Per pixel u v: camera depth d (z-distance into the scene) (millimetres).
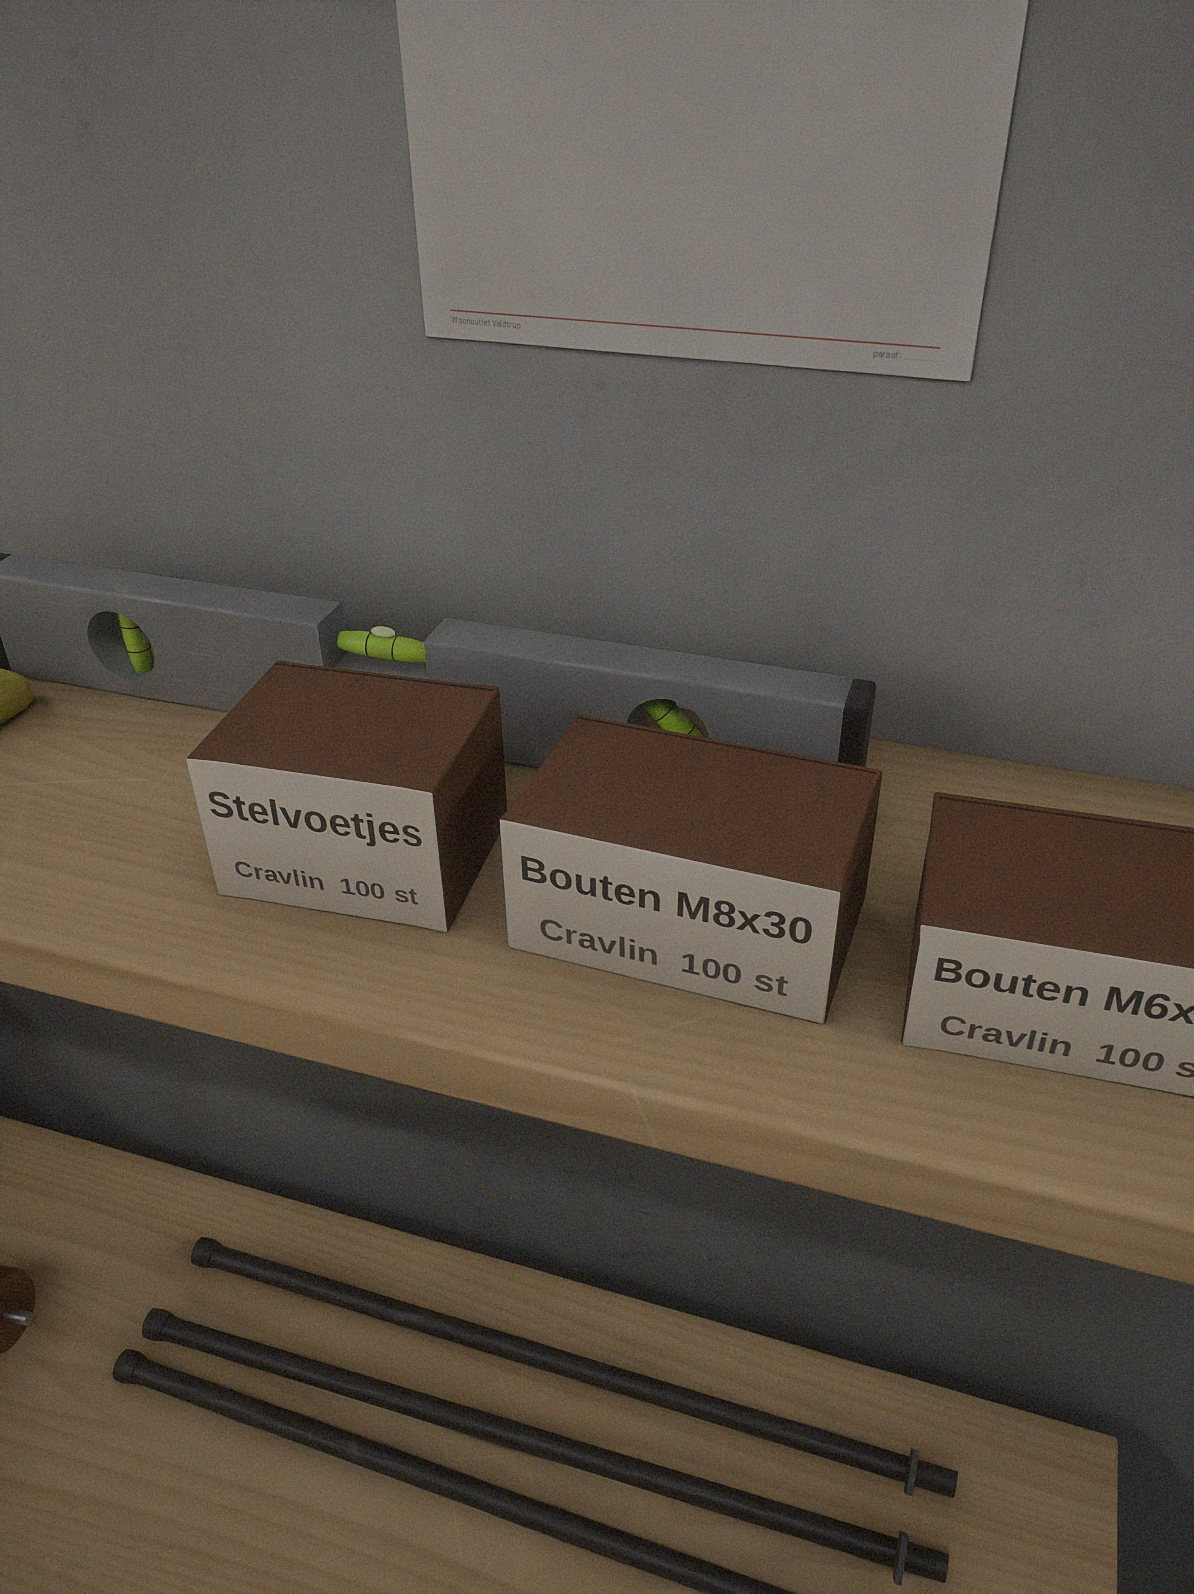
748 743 489
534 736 520
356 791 420
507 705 516
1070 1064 387
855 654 527
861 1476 709
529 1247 843
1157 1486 772
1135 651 489
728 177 440
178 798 516
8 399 593
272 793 430
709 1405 729
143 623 554
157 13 473
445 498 548
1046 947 364
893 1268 737
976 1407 740
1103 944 363
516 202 467
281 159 488
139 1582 670
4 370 585
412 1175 840
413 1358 769
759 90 422
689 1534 685
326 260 505
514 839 410
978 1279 719
